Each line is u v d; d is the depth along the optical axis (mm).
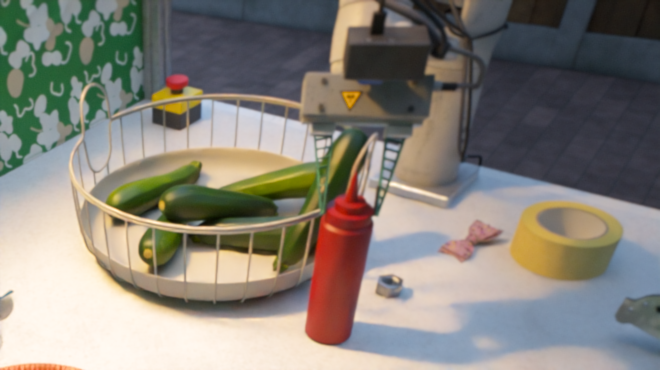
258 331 905
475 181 1135
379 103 734
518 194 1096
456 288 938
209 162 1196
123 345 906
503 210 1067
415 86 723
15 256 1078
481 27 949
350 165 919
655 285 911
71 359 894
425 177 1094
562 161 2606
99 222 1112
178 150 1186
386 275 944
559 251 914
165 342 904
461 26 941
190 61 3641
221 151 1185
